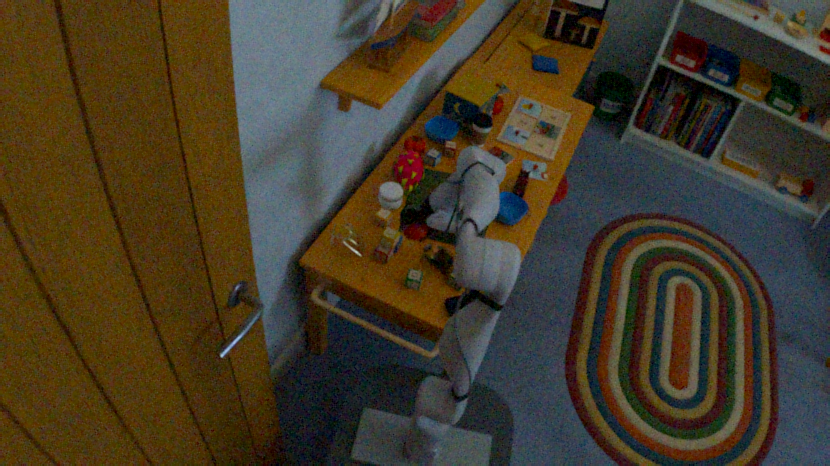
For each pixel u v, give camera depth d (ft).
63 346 2.198
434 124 6.823
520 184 6.215
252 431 4.653
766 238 9.042
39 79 1.603
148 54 2.018
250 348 3.976
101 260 2.245
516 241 5.916
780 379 7.301
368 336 6.964
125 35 1.869
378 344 6.914
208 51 2.324
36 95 1.619
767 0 8.413
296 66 4.148
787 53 8.746
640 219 8.867
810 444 6.690
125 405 2.799
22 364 1.988
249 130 3.932
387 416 5.285
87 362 2.389
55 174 1.836
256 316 3.361
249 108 3.818
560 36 8.746
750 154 9.969
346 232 5.691
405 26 4.720
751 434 6.696
